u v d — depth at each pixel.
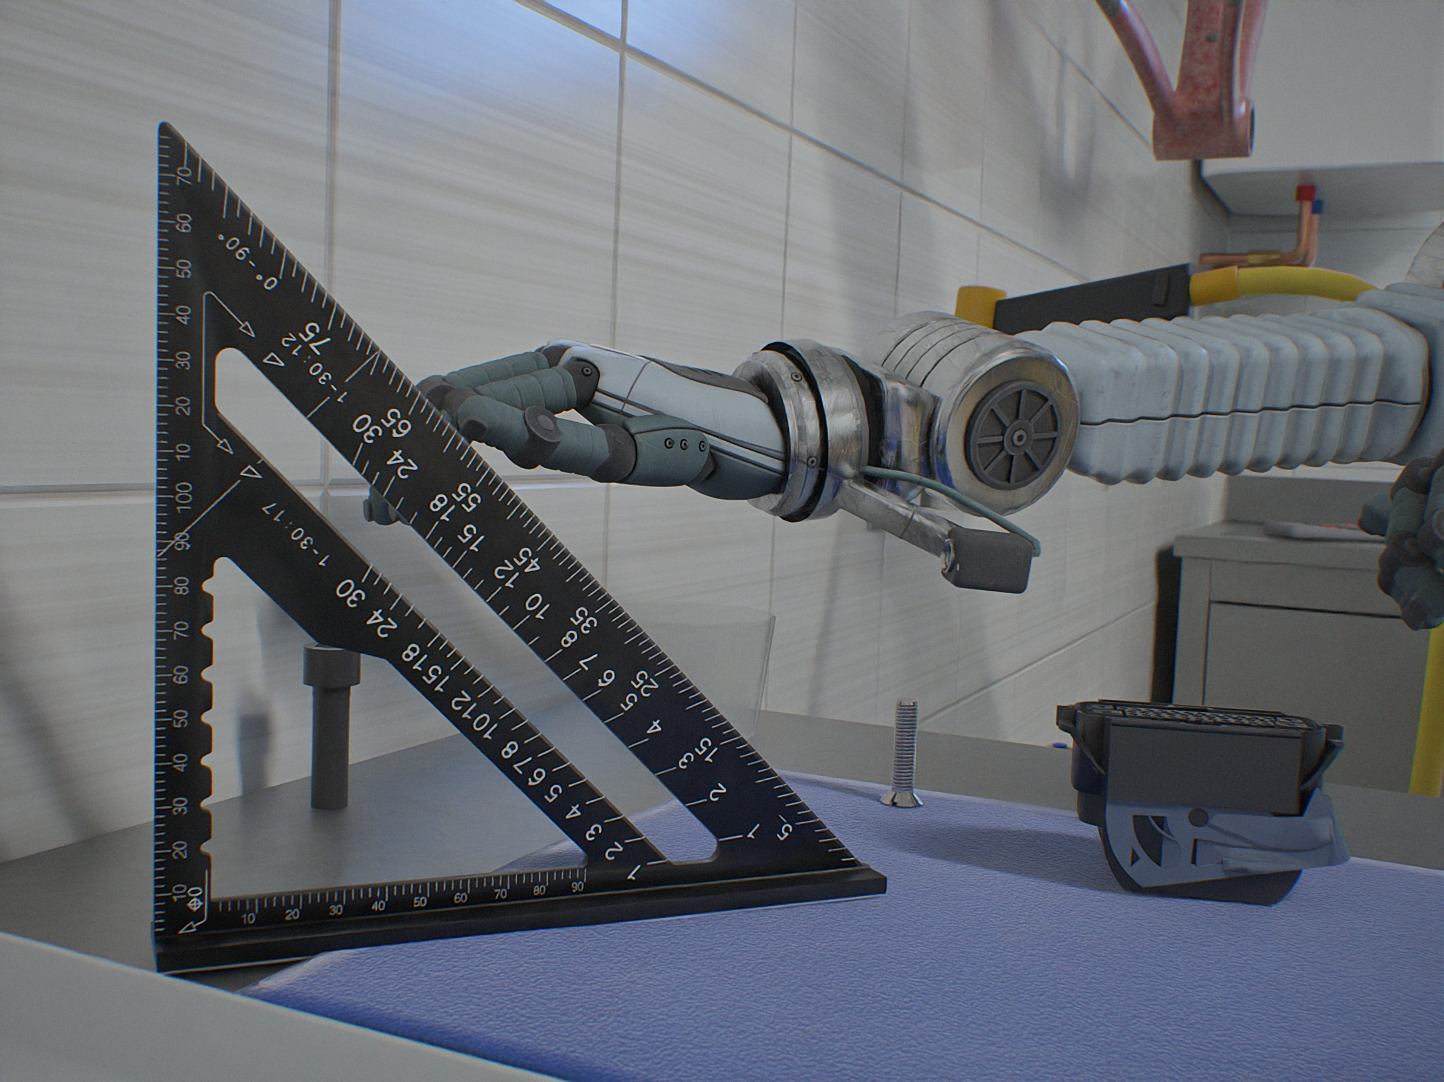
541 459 0.456
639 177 0.712
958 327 0.557
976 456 0.534
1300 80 2.084
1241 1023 0.324
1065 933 0.379
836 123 0.932
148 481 0.453
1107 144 1.653
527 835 0.456
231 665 0.490
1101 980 0.347
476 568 0.359
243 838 0.440
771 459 0.511
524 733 0.367
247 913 0.344
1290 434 0.615
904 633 1.125
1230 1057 0.306
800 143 0.883
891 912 0.391
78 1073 0.271
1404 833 0.500
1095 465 0.572
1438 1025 0.325
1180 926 0.389
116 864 0.411
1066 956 0.363
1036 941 0.373
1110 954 0.365
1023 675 1.473
